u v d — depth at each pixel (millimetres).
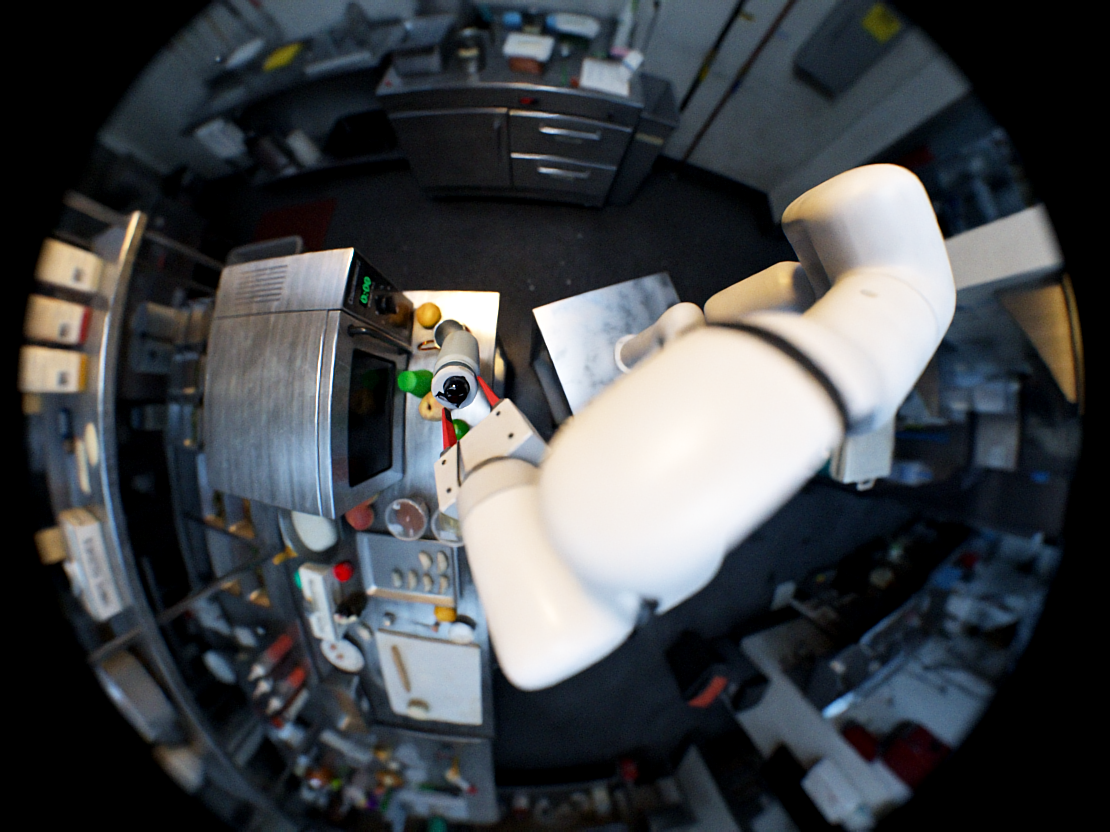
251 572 656
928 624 946
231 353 346
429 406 628
